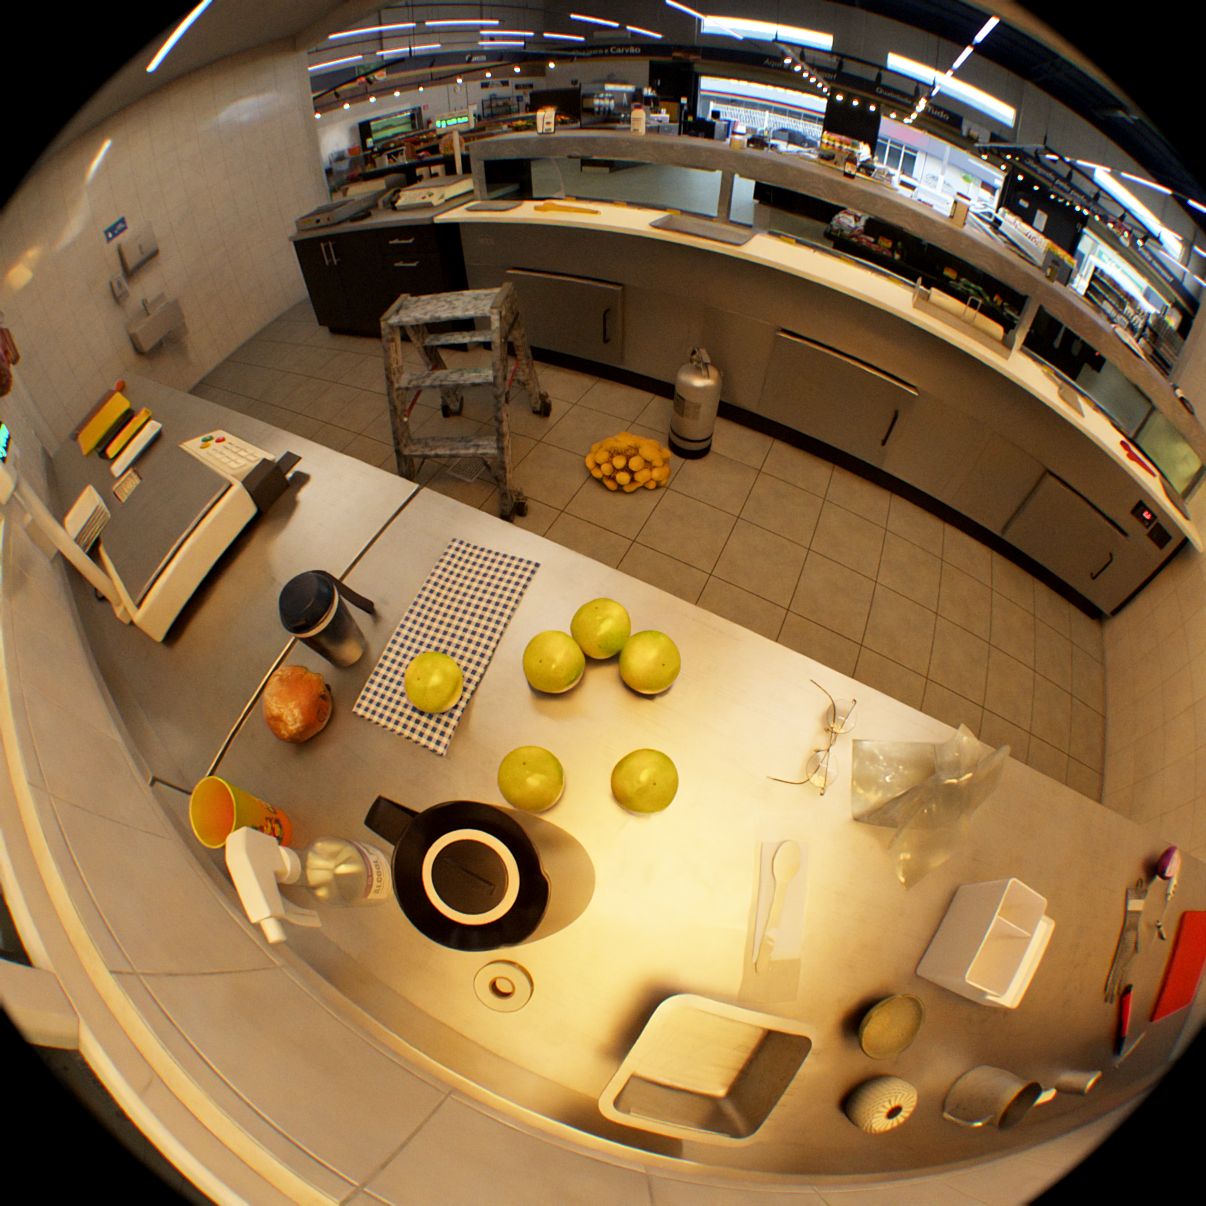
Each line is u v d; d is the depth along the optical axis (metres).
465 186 1.873
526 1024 0.385
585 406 2.214
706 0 5.365
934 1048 0.319
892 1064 0.321
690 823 0.506
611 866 0.483
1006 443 1.400
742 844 0.493
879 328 1.396
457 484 1.965
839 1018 0.372
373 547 0.689
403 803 0.510
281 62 1.115
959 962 0.326
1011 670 1.542
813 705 0.573
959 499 1.735
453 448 1.662
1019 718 1.437
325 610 0.498
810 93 7.622
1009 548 1.775
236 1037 0.157
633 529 1.845
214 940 0.252
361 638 0.596
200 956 0.213
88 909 0.129
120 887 0.190
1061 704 1.449
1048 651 1.579
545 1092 0.312
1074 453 1.197
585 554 1.787
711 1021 0.386
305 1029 0.231
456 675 0.538
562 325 2.052
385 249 1.952
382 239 1.895
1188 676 0.836
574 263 1.777
